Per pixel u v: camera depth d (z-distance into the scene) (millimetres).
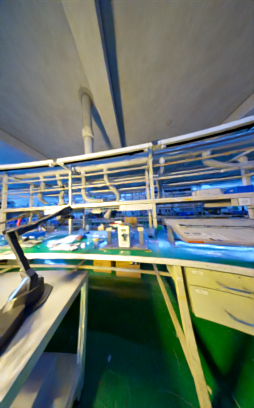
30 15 1251
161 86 1719
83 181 1682
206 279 613
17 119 2205
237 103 2178
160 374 723
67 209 764
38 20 1265
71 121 2190
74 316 1034
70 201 1507
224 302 594
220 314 595
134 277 1481
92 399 671
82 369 677
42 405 593
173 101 1938
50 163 1307
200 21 1322
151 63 1497
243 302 582
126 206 1319
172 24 1299
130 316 994
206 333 907
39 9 1223
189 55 1494
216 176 5927
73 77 1580
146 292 1235
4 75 1636
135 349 807
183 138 980
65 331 937
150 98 1850
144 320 963
